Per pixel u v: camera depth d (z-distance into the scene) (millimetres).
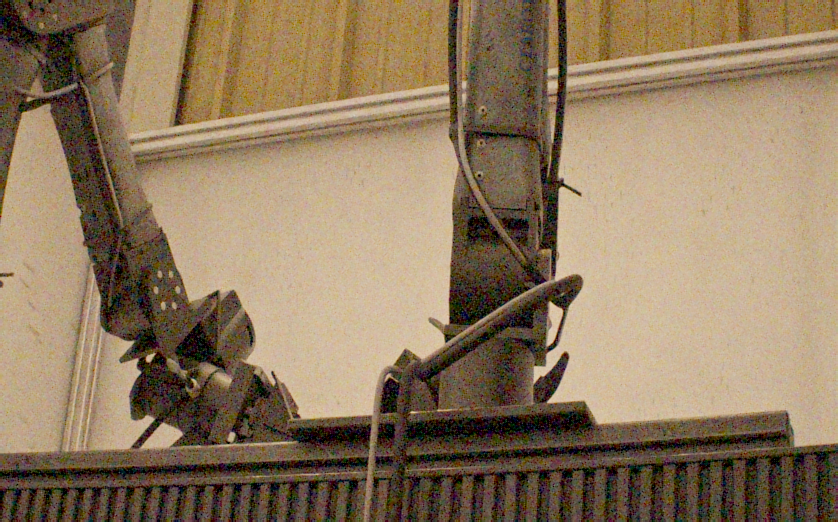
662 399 1867
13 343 2079
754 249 1898
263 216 2225
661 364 1886
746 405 1826
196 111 2555
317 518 802
